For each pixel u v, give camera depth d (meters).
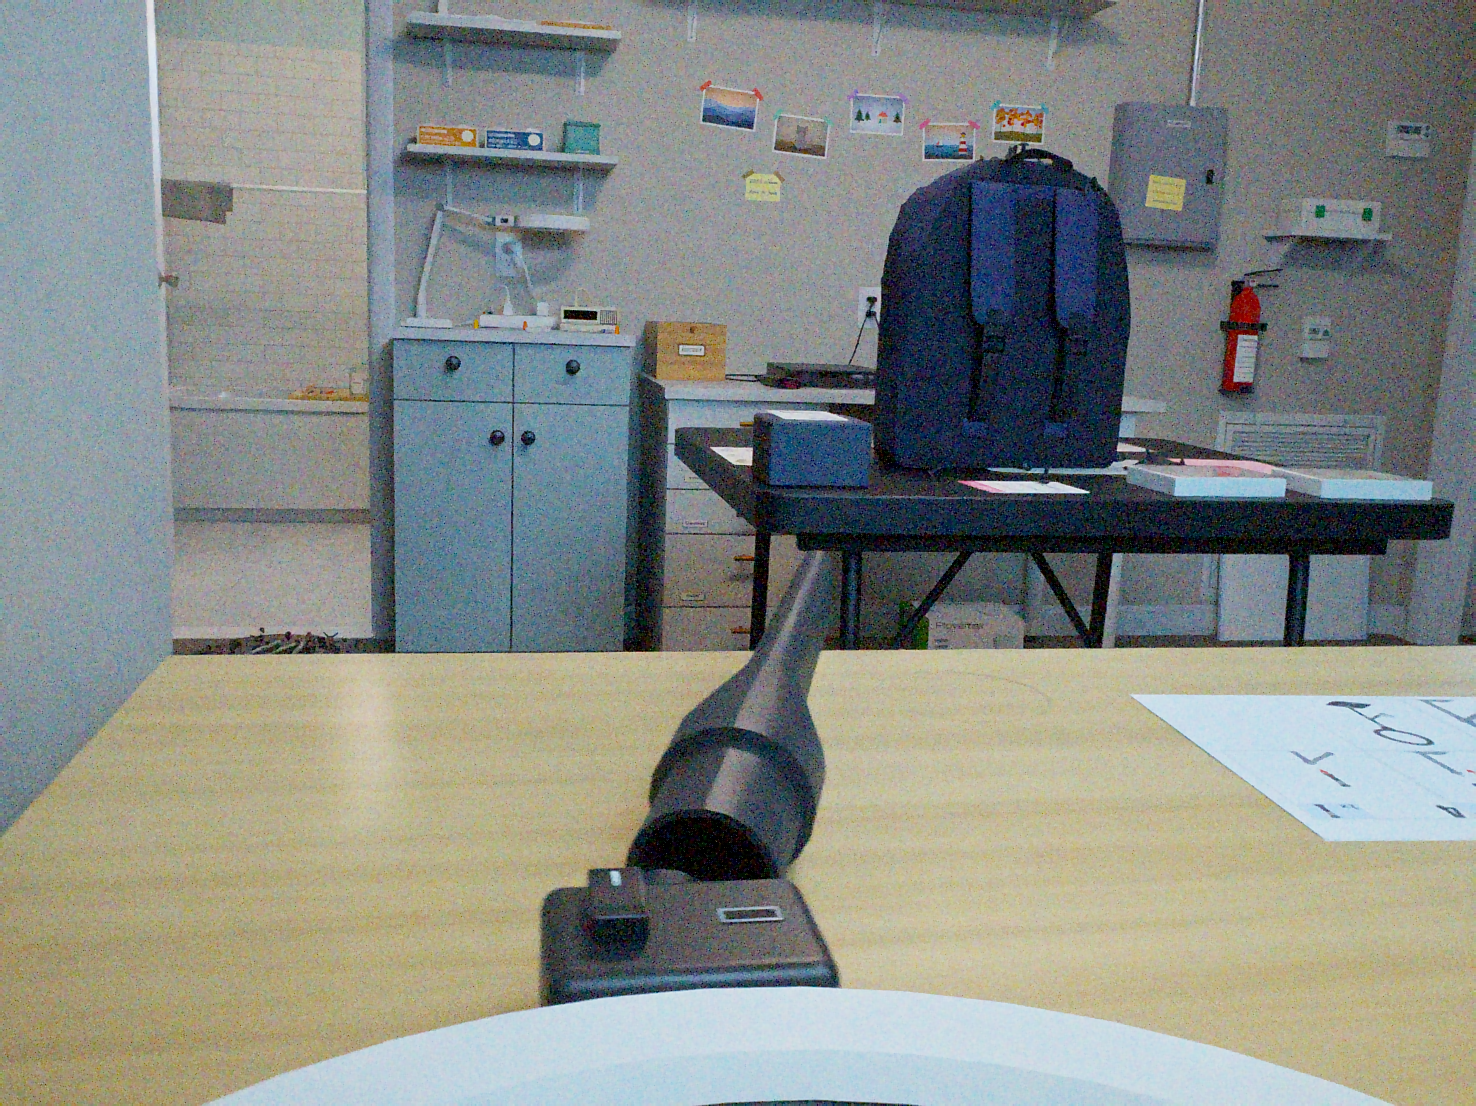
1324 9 3.793
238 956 0.285
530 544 3.240
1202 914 0.324
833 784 0.403
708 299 3.635
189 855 0.334
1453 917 0.328
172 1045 0.251
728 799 0.291
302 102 5.710
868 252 3.689
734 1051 0.195
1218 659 0.572
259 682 0.482
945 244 1.675
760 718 0.327
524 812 0.371
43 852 0.332
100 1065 0.243
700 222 3.592
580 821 0.366
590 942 0.226
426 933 0.298
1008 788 0.405
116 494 0.553
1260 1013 0.279
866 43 3.581
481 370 3.141
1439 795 0.413
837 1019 0.205
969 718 0.474
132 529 0.577
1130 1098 0.189
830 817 0.376
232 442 5.257
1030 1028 0.204
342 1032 0.257
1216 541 1.623
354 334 5.928
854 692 0.500
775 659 0.376
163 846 0.339
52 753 0.475
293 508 5.347
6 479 0.429
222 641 3.548
